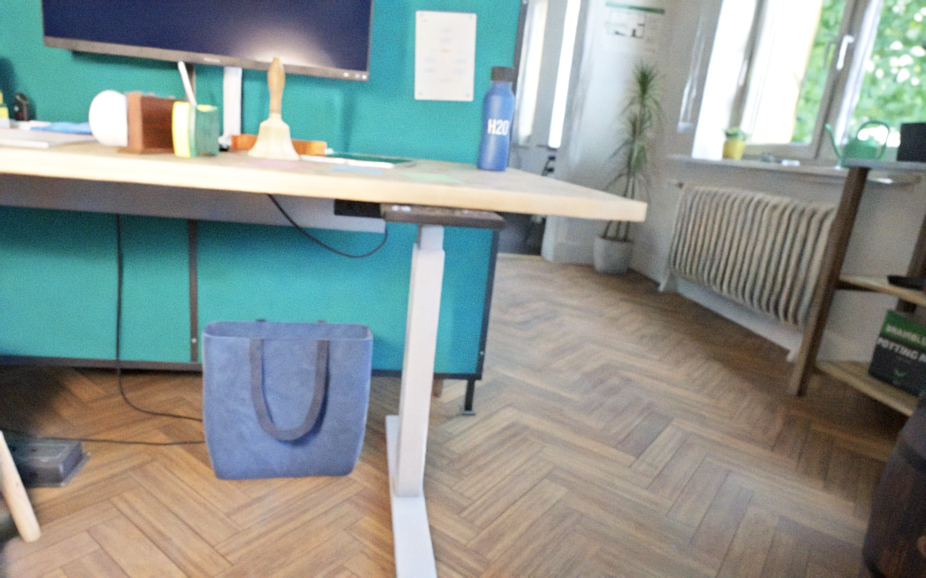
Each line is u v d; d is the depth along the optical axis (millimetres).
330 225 1365
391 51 1444
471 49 1464
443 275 1617
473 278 1630
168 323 1558
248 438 1292
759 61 3371
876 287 1872
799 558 1238
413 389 1193
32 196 1268
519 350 2328
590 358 2316
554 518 1291
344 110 1468
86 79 1377
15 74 1356
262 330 1343
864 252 2334
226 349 1226
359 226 1374
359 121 1479
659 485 1462
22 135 819
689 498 1419
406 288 1614
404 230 1569
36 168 666
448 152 1528
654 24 3869
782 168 2621
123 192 1289
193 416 1575
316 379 1253
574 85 3955
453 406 1785
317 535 1165
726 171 3214
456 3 1433
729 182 3213
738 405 2001
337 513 1237
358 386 1315
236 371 1245
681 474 1524
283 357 1256
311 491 1302
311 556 1106
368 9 1137
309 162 941
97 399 1615
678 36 3835
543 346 2403
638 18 3846
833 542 1303
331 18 1133
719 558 1213
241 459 1304
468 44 1460
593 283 3649
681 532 1286
